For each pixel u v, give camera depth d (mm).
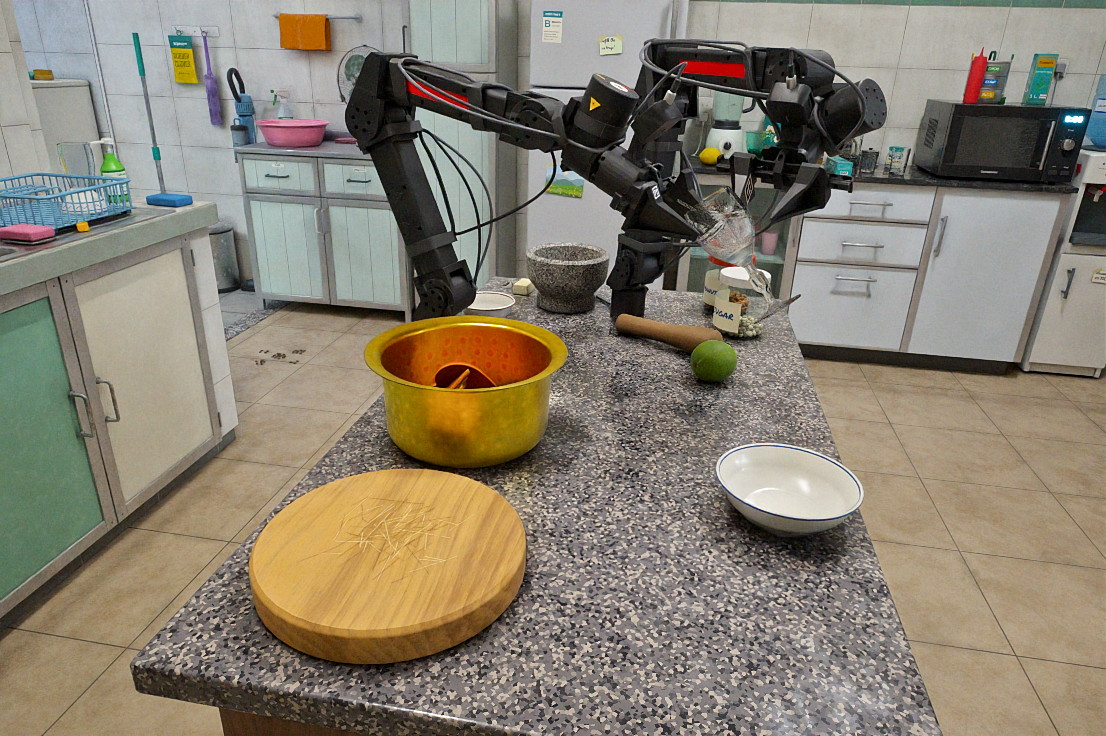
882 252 3089
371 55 952
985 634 1758
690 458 862
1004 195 2923
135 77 3879
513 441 817
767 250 3286
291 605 567
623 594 640
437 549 636
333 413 2732
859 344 3255
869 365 3320
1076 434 2744
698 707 530
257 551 627
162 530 2044
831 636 600
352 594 580
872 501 2282
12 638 1659
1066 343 3184
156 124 3959
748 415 971
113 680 1558
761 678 557
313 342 3389
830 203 3052
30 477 1674
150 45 3798
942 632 1760
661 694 540
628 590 645
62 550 1786
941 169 2940
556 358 849
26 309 1621
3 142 2140
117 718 1470
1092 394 3091
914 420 2815
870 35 3200
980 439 2685
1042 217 2928
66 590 1809
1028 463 2531
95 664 1596
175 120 3931
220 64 3770
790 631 604
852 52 3237
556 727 511
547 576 659
